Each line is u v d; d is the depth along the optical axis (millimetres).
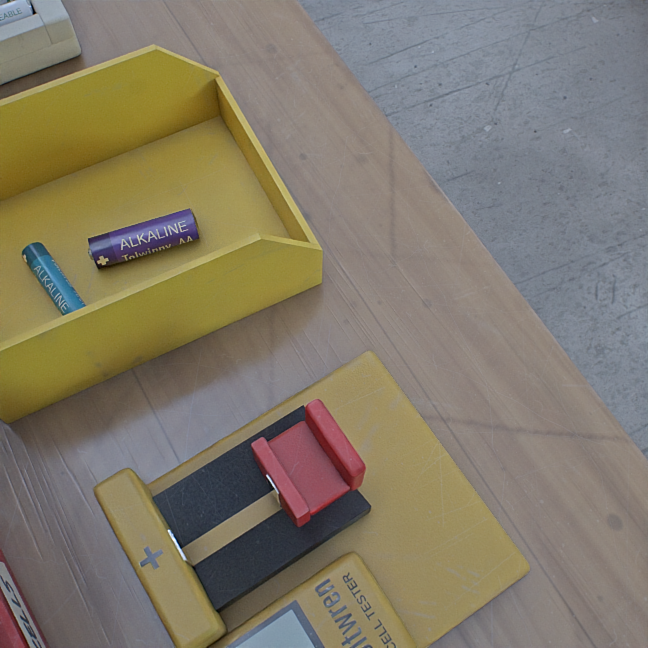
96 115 359
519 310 359
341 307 358
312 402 285
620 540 317
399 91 1556
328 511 301
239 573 290
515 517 320
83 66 415
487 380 344
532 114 1537
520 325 356
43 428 333
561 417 338
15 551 312
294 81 412
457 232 375
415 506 309
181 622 260
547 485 325
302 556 299
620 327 1349
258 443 286
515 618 304
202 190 380
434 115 1532
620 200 1456
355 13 1640
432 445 320
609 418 338
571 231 1427
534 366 347
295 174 388
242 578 288
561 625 303
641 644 301
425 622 292
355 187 385
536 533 317
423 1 1657
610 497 324
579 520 320
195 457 317
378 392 329
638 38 1622
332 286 363
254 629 274
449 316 357
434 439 321
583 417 338
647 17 1646
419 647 288
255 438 308
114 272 361
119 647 298
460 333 354
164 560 269
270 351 349
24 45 394
